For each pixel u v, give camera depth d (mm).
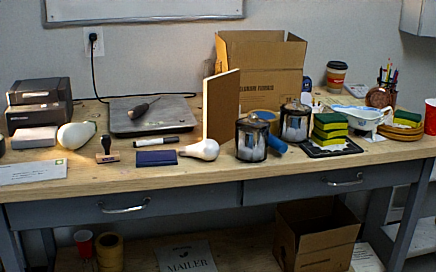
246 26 1575
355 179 1264
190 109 1374
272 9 1569
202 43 1563
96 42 1461
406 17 1669
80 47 1459
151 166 1073
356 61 1753
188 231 1923
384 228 1897
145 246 1769
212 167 1077
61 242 1787
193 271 1607
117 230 1829
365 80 1805
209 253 1711
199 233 1864
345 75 1770
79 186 989
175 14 1481
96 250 1569
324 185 1243
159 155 1103
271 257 1721
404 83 1864
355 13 1656
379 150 1187
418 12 1589
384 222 1911
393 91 1328
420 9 1574
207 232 1872
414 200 1383
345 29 1677
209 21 1533
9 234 1067
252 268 1658
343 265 1617
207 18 1510
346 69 1622
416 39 1779
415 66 1839
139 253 1726
